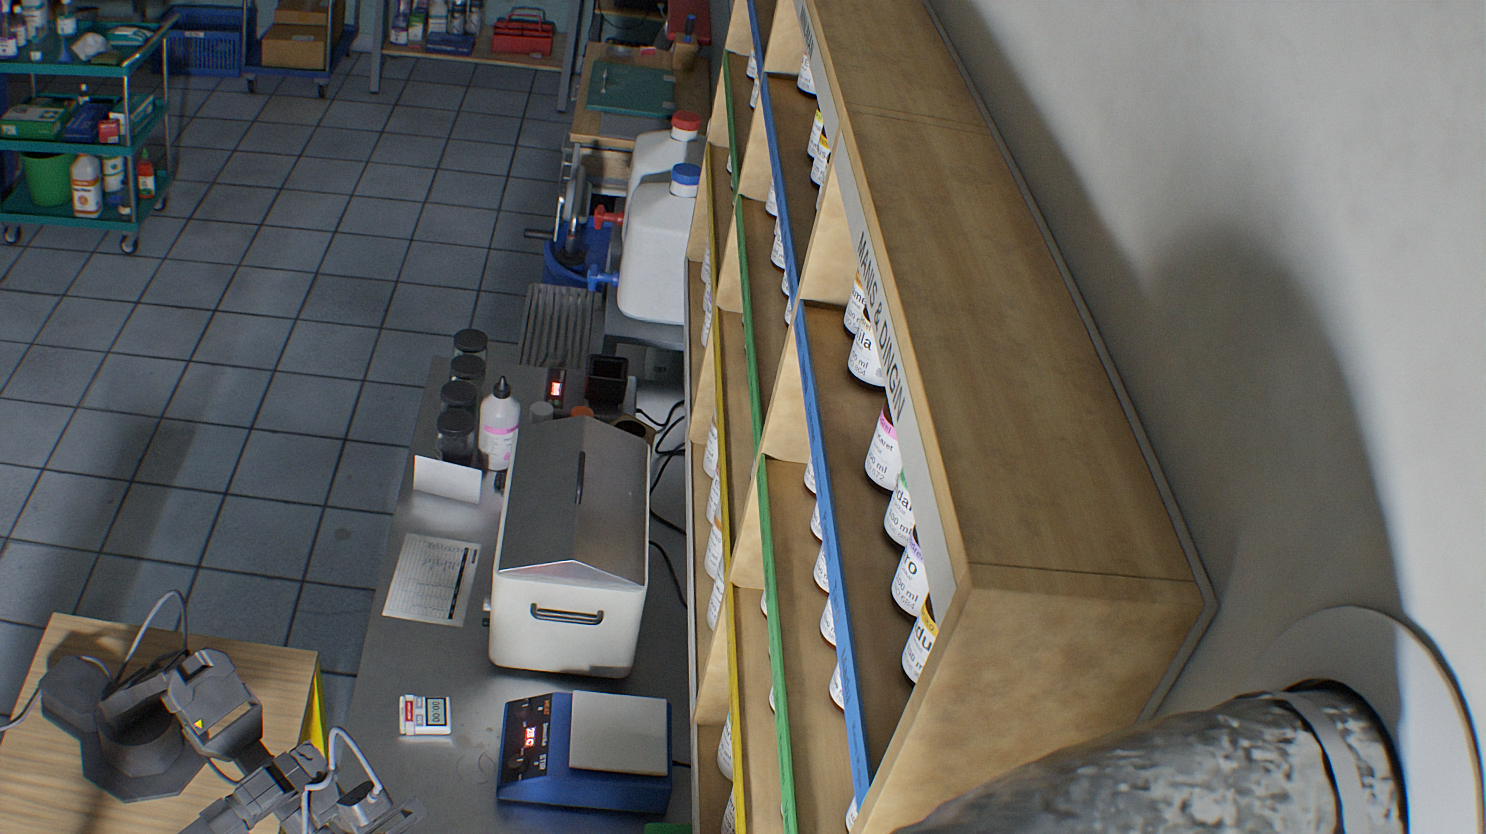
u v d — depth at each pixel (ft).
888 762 2.293
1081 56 2.910
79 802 5.193
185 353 12.511
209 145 16.112
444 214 15.608
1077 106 2.918
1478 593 1.375
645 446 6.879
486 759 5.932
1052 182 3.051
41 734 5.422
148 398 11.844
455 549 7.006
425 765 5.827
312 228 14.841
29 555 9.903
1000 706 2.164
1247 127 2.087
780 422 4.069
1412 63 1.585
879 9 4.186
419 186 16.074
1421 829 1.351
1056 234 2.997
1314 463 1.802
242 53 17.004
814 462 3.286
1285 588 1.843
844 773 3.200
